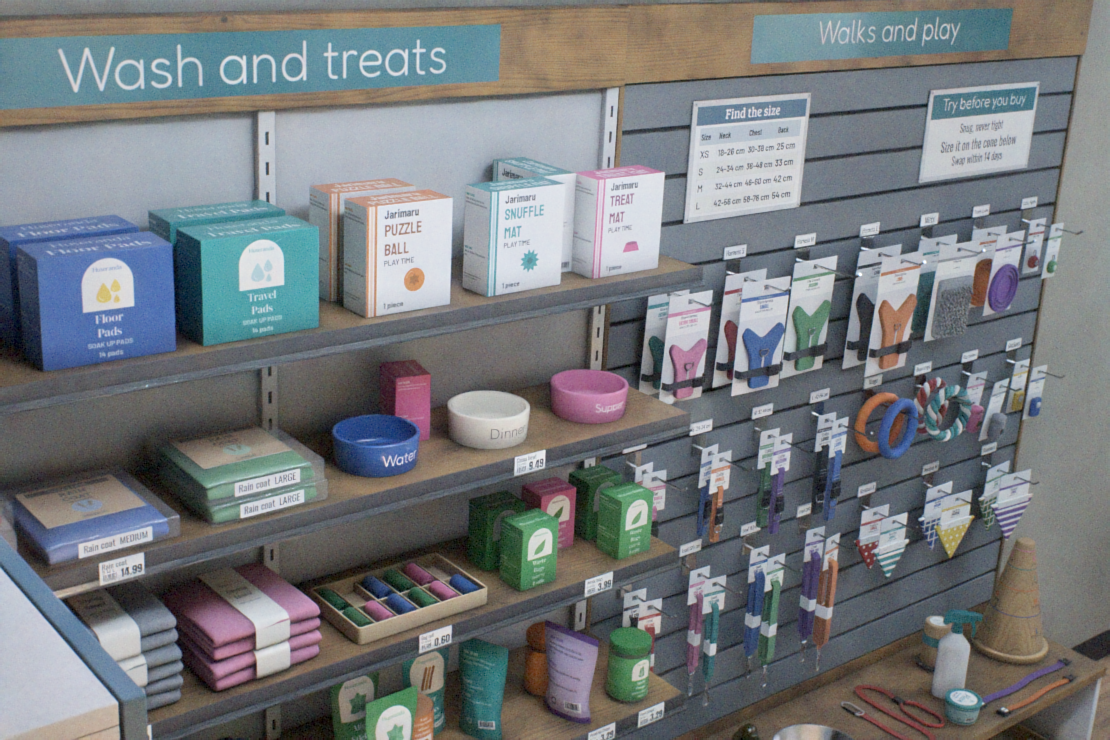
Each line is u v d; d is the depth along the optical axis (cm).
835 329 345.9
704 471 324.2
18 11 210.7
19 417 223.1
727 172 307.2
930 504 385.3
